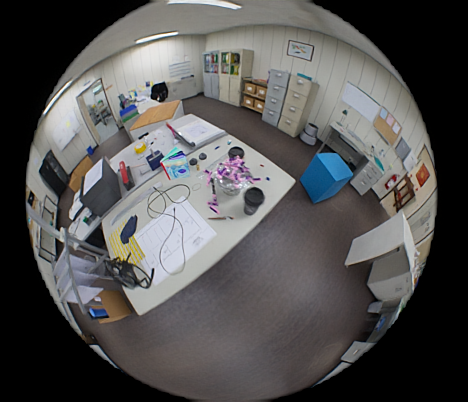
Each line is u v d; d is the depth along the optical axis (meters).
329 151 2.341
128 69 1.552
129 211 0.638
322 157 1.283
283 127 2.463
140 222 0.609
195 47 2.276
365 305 0.600
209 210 0.673
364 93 0.869
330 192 1.390
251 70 2.396
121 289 0.850
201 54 2.651
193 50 2.351
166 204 0.680
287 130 2.435
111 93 1.720
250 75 2.526
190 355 0.530
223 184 0.599
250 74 2.497
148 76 2.236
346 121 1.623
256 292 1.023
